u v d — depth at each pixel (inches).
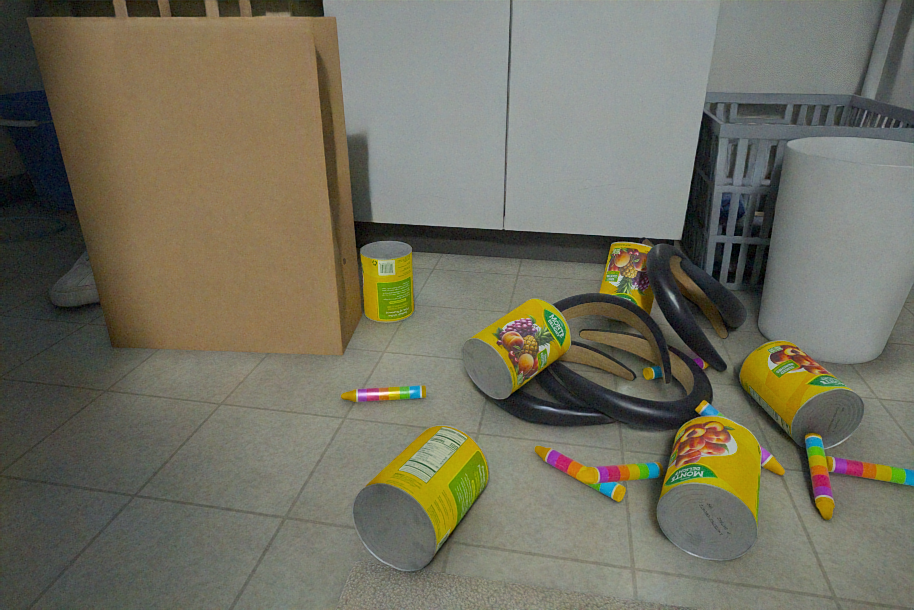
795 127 33.64
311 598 18.28
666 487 19.63
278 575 19.04
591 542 20.24
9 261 43.90
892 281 28.46
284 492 22.39
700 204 40.45
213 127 27.11
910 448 24.69
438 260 44.07
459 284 40.06
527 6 35.23
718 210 36.83
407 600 17.69
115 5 25.36
